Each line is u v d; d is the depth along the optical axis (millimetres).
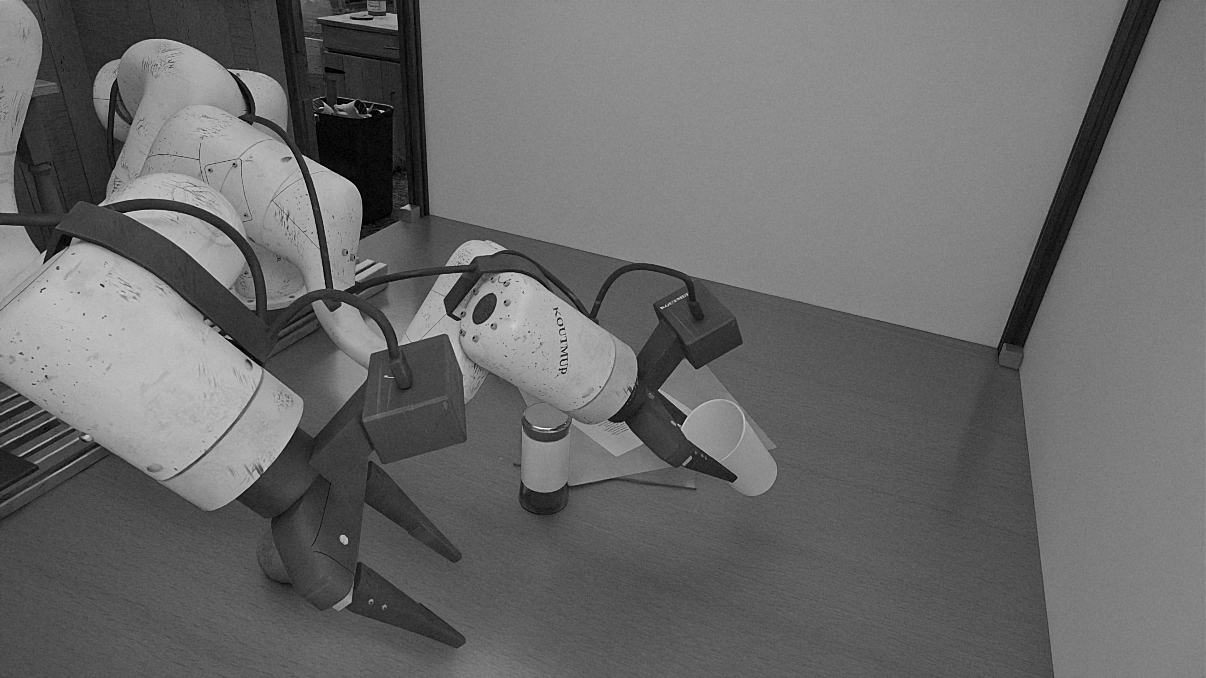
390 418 382
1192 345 583
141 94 730
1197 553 493
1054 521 799
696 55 1209
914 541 822
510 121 1392
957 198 1149
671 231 1360
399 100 4047
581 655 668
